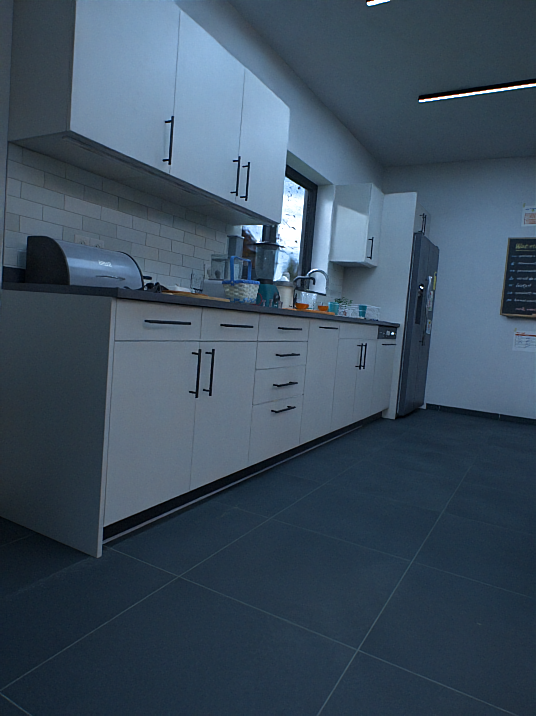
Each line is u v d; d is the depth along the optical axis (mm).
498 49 3212
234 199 2604
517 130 4430
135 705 1073
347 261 4566
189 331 1995
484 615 1528
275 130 2892
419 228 5077
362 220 4481
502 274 5159
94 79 1773
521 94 3776
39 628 1301
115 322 1650
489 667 1289
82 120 1747
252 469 2696
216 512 2162
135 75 1935
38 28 1774
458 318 5381
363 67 3568
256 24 3151
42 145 1894
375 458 3273
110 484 1706
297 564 1755
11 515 1917
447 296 5431
